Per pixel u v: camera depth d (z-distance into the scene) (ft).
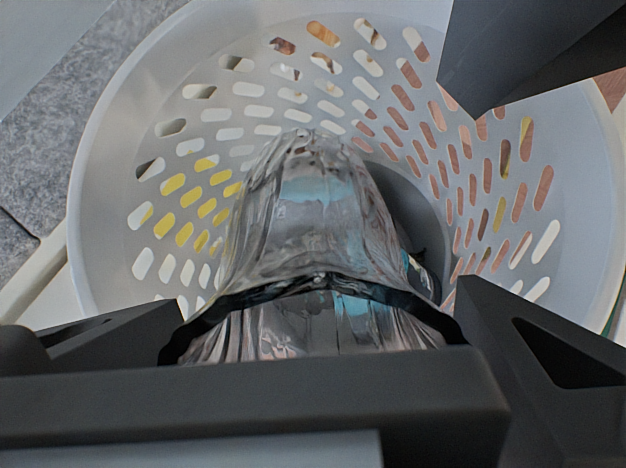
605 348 0.220
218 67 0.883
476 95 0.335
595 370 0.217
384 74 0.978
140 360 0.250
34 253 1.682
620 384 0.207
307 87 1.046
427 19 0.800
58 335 0.233
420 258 1.420
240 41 0.861
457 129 0.972
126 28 1.788
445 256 1.231
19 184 1.644
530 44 0.277
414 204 1.382
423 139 1.107
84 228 0.679
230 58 1.975
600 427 0.180
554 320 0.245
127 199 0.796
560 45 0.264
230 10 0.795
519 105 0.766
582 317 0.551
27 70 4.563
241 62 1.908
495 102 0.327
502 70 0.304
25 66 4.521
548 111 0.708
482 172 0.961
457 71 0.333
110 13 1.821
